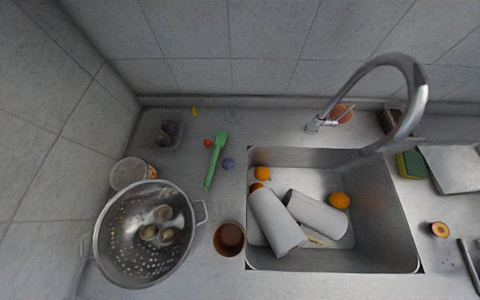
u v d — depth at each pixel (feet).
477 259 1.285
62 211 1.162
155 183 1.308
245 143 1.848
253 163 2.433
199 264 1.337
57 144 1.122
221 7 1.085
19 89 0.892
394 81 1.619
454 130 1.874
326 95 1.878
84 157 1.338
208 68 1.584
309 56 1.412
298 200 1.959
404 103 1.843
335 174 2.495
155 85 1.832
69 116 1.206
